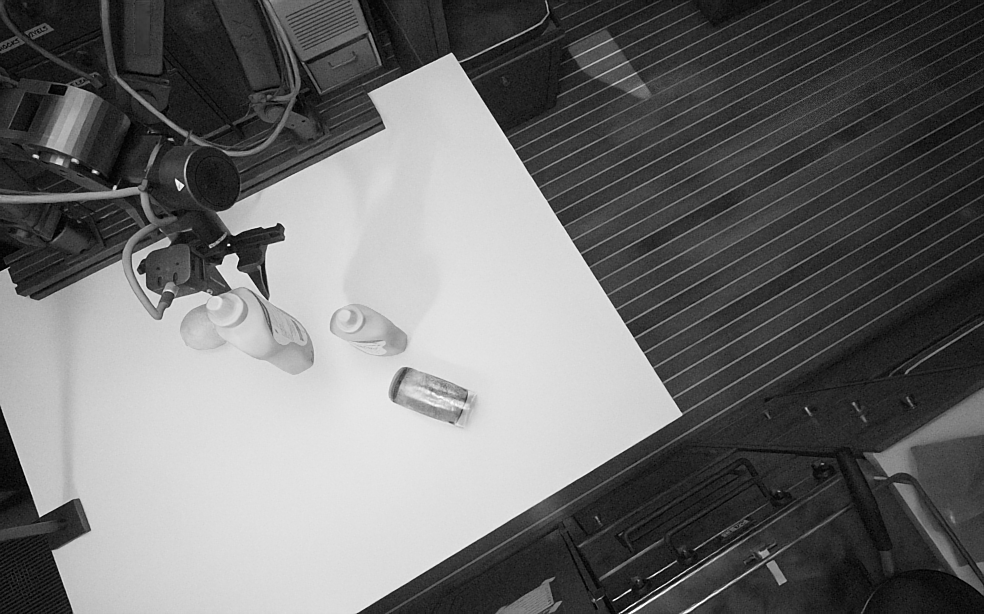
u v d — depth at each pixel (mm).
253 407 851
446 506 818
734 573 760
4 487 1277
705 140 1922
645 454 1673
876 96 1964
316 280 899
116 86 659
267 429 843
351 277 900
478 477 827
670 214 1856
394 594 1580
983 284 1628
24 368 864
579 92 1965
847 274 1808
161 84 681
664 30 2027
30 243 785
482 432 843
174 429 843
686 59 1998
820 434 1031
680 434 1687
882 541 680
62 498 819
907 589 721
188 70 1574
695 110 1949
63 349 871
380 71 1983
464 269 904
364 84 1971
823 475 822
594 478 1656
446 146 956
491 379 862
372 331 730
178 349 872
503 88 1688
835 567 763
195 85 1631
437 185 939
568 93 1964
